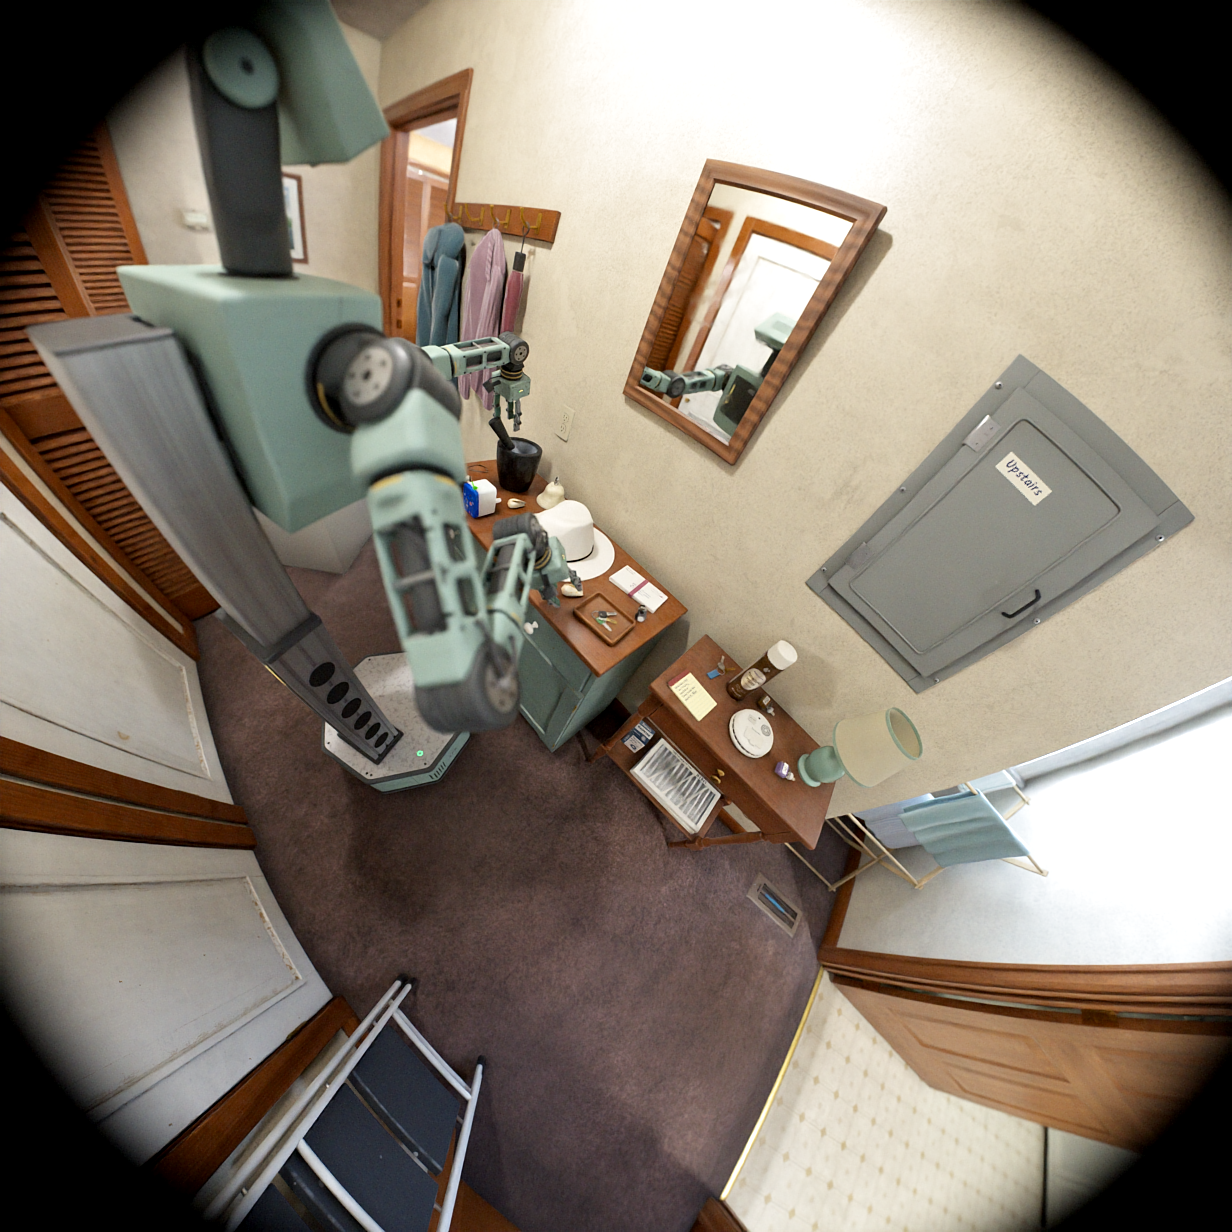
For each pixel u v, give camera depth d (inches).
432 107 24.19
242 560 11.53
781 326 19.71
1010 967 20.98
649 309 25.67
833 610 28.23
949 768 25.47
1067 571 14.44
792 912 47.67
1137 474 10.09
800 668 33.10
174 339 5.32
